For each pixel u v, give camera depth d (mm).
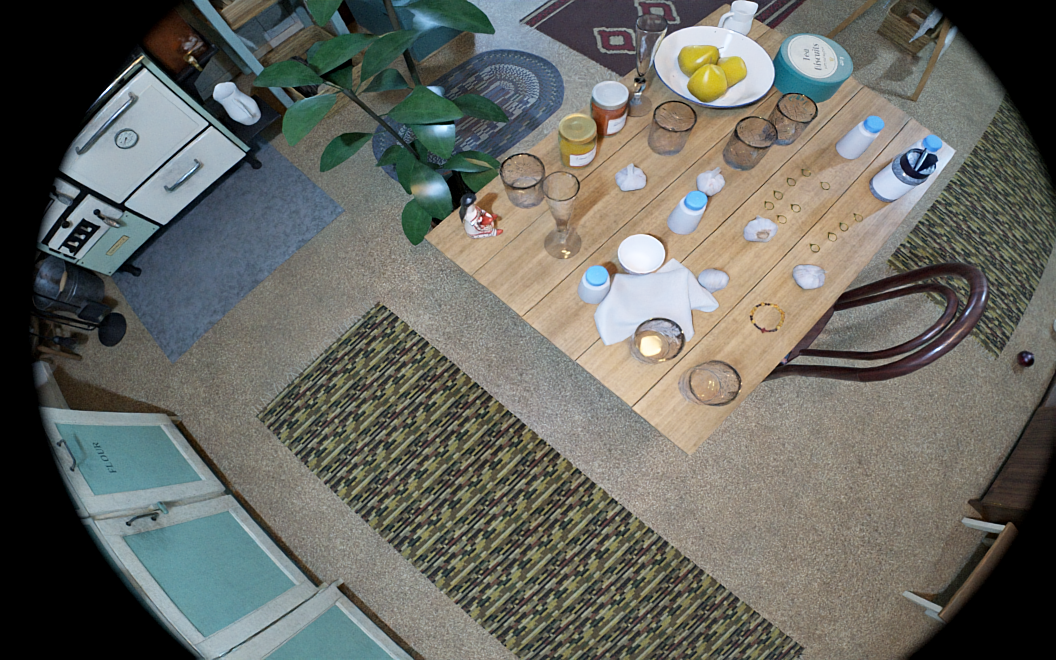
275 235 1748
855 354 902
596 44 1916
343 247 1725
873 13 1952
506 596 1406
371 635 1262
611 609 1385
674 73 968
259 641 937
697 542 1431
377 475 1513
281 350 1635
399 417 1558
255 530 1370
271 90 1743
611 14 1960
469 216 816
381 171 1800
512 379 1581
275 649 953
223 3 1421
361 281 1688
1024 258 1615
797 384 1541
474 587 1416
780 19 1934
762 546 1418
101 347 1668
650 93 975
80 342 1678
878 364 1545
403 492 1497
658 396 818
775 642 1333
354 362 1610
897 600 1344
